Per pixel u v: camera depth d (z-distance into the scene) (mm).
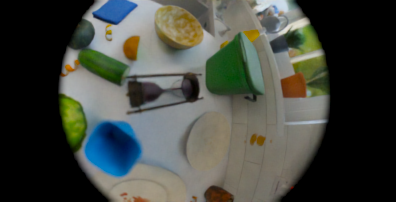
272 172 179
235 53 207
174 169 197
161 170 160
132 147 117
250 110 317
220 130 312
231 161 318
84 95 108
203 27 522
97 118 120
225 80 230
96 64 102
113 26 148
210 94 315
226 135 322
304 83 192
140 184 134
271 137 227
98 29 124
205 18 533
